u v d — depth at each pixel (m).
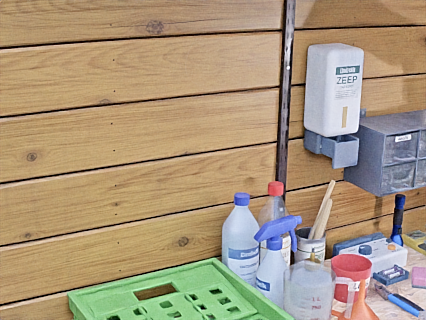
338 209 1.815
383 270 1.729
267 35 1.544
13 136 1.264
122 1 1.323
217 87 1.504
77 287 1.431
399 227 1.875
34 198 1.322
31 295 1.368
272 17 1.538
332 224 1.817
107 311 1.354
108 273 1.465
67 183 1.356
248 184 1.624
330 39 1.650
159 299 1.420
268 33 1.547
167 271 1.506
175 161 1.493
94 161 1.380
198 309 1.409
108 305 1.374
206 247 1.600
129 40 1.359
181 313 1.391
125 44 1.352
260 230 1.479
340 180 1.804
